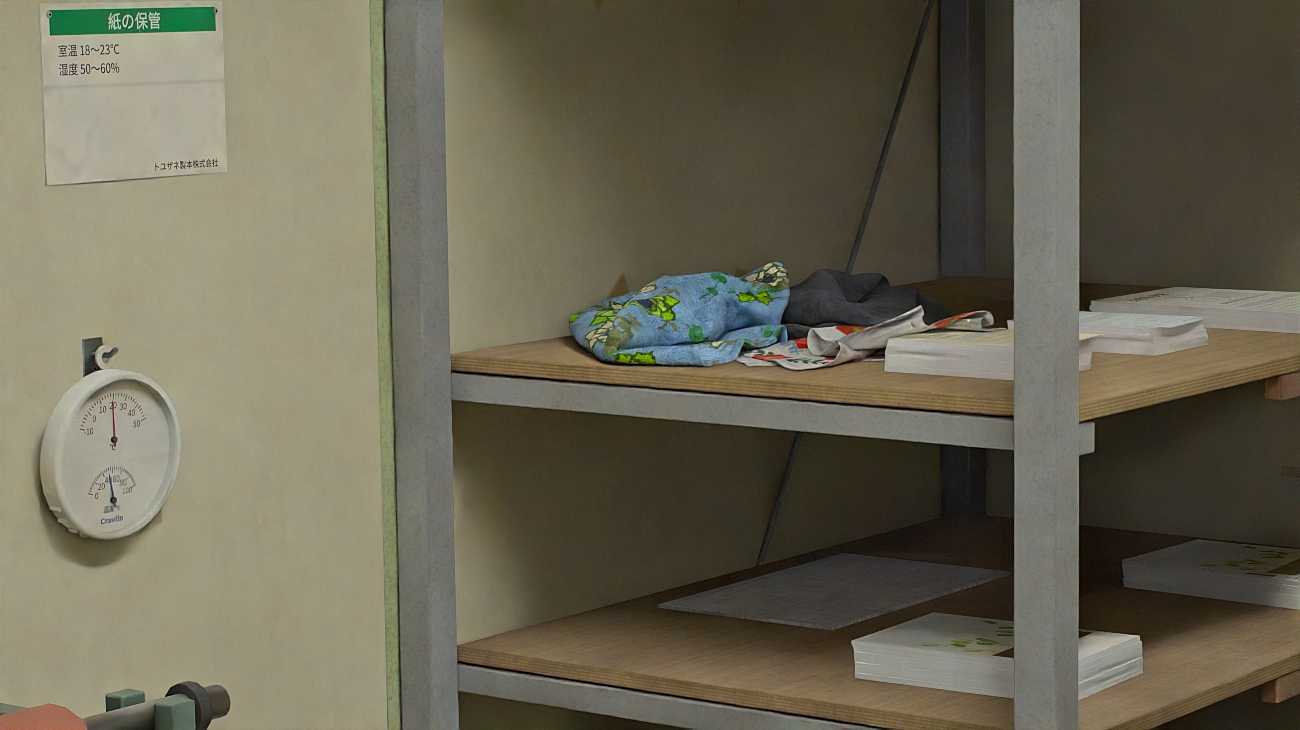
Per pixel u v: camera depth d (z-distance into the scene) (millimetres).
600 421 3242
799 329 2981
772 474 3493
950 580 3299
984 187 3723
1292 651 2946
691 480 3374
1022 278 2549
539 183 3140
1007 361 2747
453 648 3011
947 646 2832
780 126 3463
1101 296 3445
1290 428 3532
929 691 2802
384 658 3001
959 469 3744
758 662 2931
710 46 3352
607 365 2885
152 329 2735
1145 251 3619
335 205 2908
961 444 2649
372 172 2945
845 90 3559
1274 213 3517
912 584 3280
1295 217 3502
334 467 2929
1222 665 2890
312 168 2881
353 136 2921
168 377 2754
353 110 2919
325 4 2881
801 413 2745
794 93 3480
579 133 3185
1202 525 3612
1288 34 3483
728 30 3376
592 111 3200
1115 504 3678
